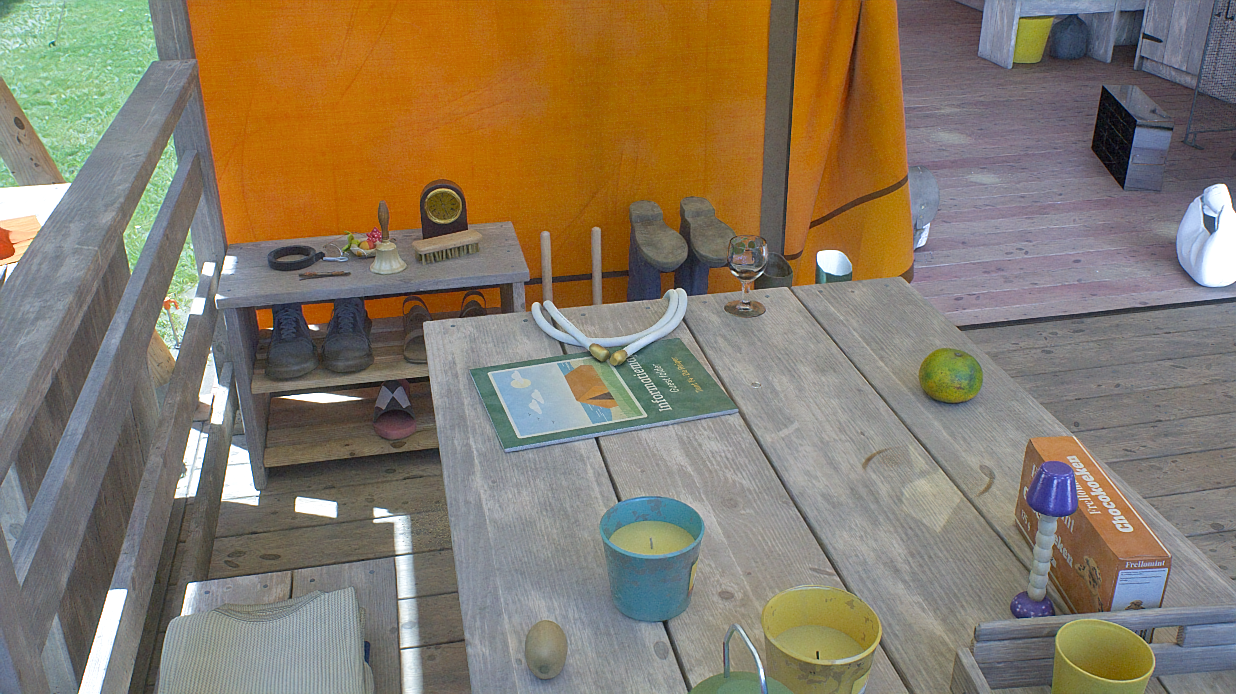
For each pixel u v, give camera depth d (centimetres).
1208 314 351.8
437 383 158.0
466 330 172.7
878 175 297.7
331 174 285.2
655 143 298.7
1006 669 102.6
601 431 144.7
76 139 531.3
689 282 295.9
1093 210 434.3
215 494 240.2
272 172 282.4
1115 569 104.3
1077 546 111.6
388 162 287.2
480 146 290.0
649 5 283.2
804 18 294.6
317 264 264.2
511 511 130.6
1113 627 96.0
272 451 272.1
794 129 305.4
